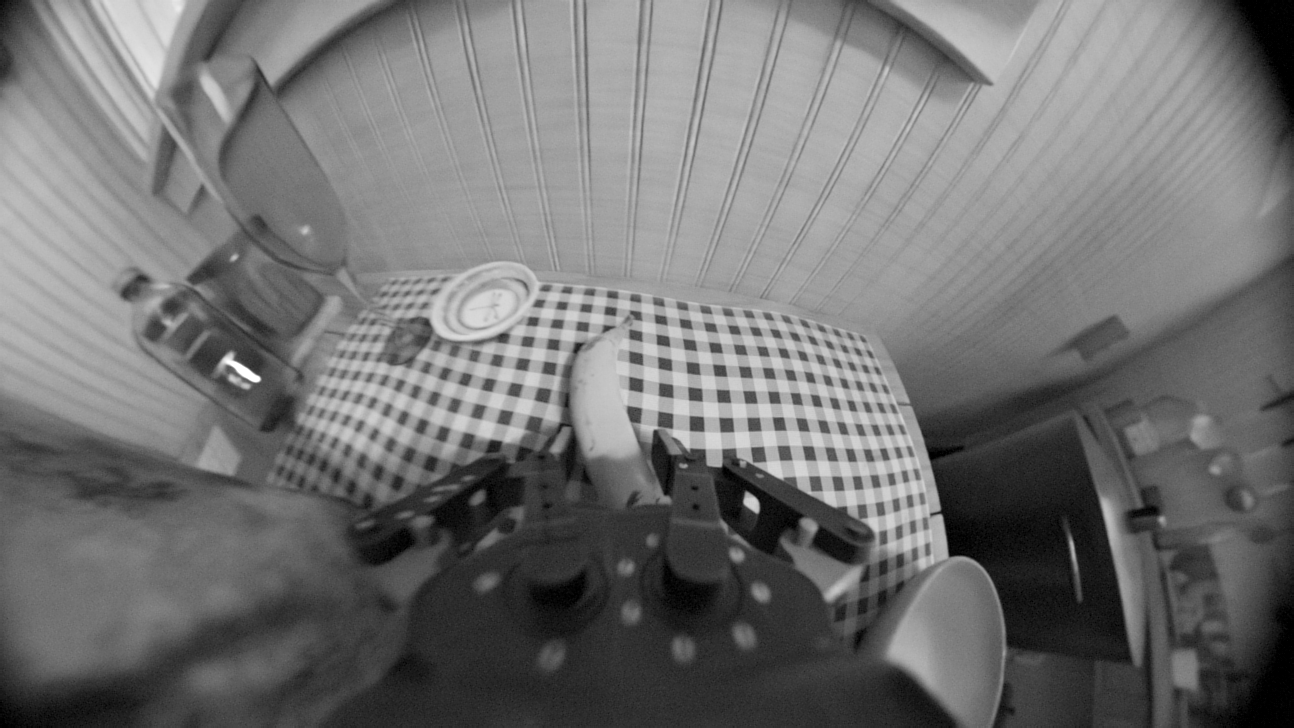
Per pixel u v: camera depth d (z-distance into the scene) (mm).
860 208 137
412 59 76
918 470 122
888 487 119
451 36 69
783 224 173
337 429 131
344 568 55
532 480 62
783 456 138
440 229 215
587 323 192
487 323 179
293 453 112
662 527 53
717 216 181
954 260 129
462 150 145
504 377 164
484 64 90
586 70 99
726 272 230
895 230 138
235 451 95
